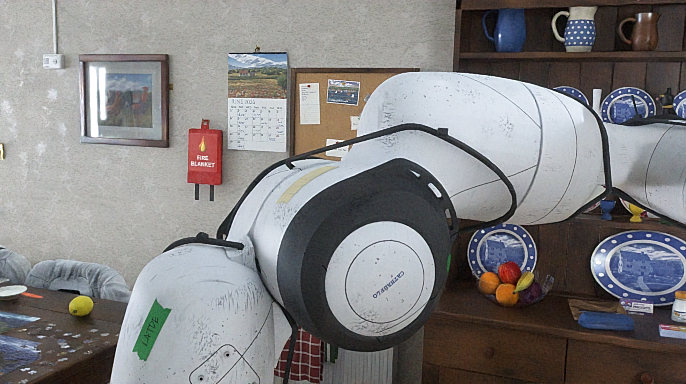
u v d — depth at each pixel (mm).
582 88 2263
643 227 2084
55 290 2688
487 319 2030
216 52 2848
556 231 2349
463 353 2094
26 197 3379
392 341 377
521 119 441
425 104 427
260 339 415
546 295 2299
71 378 1980
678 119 645
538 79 2315
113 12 3036
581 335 1926
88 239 3249
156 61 2959
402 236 362
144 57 2968
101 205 3192
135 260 3149
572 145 453
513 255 2397
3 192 3439
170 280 399
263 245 415
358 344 370
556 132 449
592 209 2244
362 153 446
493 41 2261
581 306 2175
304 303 360
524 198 455
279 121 2755
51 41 3198
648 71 2179
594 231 2300
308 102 2692
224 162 2894
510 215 445
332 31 2630
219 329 394
